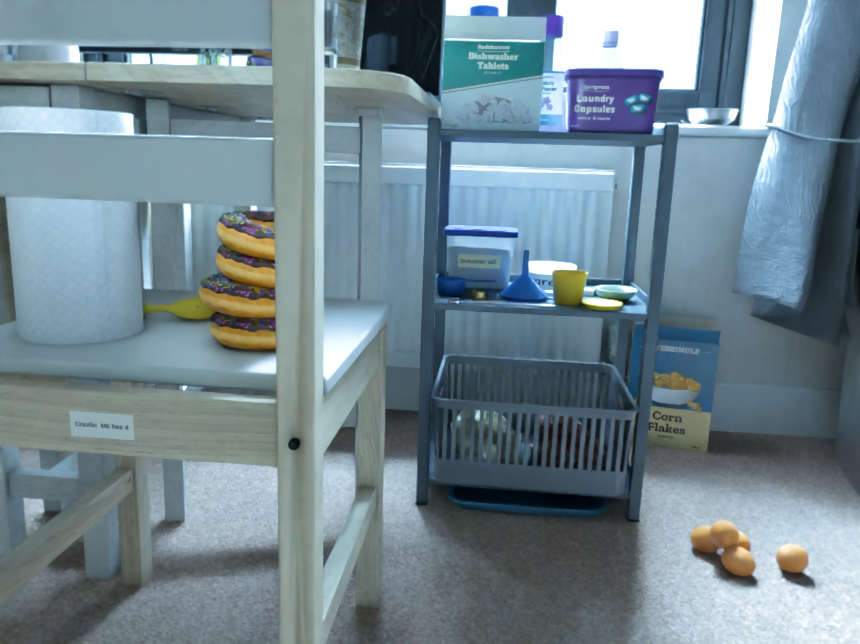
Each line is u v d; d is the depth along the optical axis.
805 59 1.547
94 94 1.025
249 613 1.035
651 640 1.004
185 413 0.636
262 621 1.018
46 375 0.674
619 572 1.171
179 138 0.587
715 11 1.847
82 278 0.718
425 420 1.346
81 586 1.087
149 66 0.889
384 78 0.889
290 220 0.582
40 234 0.701
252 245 0.689
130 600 1.056
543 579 1.144
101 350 0.709
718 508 1.407
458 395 1.888
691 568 1.190
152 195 0.599
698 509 1.400
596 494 1.321
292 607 0.656
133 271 0.764
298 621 0.658
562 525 1.320
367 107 1.174
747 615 1.068
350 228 1.747
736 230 1.742
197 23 0.566
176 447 0.643
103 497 0.974
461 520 1.327
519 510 1.353
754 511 1.399
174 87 0.950
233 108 1.299
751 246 1.618
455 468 1.337
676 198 1.742
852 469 1.516
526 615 1.051
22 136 0.601
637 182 1.484
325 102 1.105
